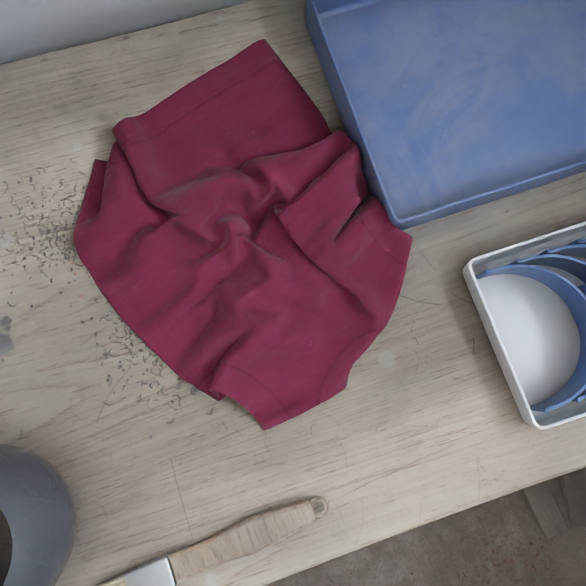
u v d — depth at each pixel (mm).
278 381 468
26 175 492
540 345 485
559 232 480
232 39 523
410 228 500
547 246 500
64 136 500
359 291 469
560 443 475
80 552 444
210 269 472
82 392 464
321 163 484
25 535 365
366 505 459
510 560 1223
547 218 507
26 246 482
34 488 383
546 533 1232
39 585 376
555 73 528
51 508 386
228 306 454
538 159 513
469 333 487
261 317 454
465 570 1215
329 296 480
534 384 479
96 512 449
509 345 483
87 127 502
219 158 499
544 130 518
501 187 507
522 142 515
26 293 475
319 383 469
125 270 472
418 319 487
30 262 480
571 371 482
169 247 478
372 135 510
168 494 454
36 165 494
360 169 480
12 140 497
